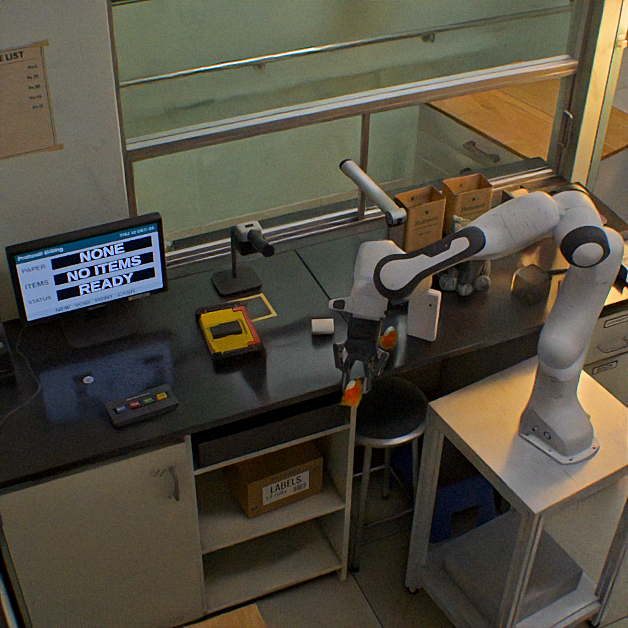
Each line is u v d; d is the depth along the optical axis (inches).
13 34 93.69
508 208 88.07
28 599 107.50
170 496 106.67
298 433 109.55
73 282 106.36
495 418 107.81
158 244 107.90
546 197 87.51
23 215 105.82
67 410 102.27
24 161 102.13
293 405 108.38
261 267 120.79
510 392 110.85
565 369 100.33
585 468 102.52
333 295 116.96
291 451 119.04
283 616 127.27
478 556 122.71
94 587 110.70
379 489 143.46
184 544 112.44
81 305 108.57
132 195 113.67
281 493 118.93
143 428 100.57
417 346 110.47
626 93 236.09
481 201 123.76
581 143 132.74
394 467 141.26
